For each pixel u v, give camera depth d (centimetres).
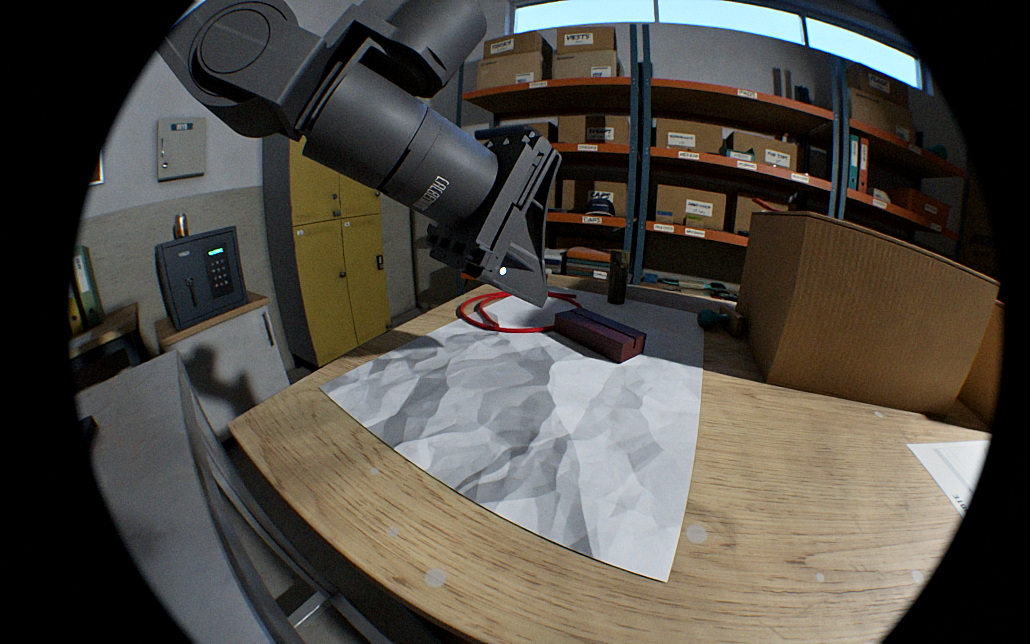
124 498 5.8
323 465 15.5
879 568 6.4
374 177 13.3
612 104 159.1
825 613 6.0
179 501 8.1
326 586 44.4
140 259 63.2
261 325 108.1
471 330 36.3
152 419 12.3
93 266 39.8
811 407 21.2
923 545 5.8
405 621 52.3
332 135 10.4
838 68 70.6
